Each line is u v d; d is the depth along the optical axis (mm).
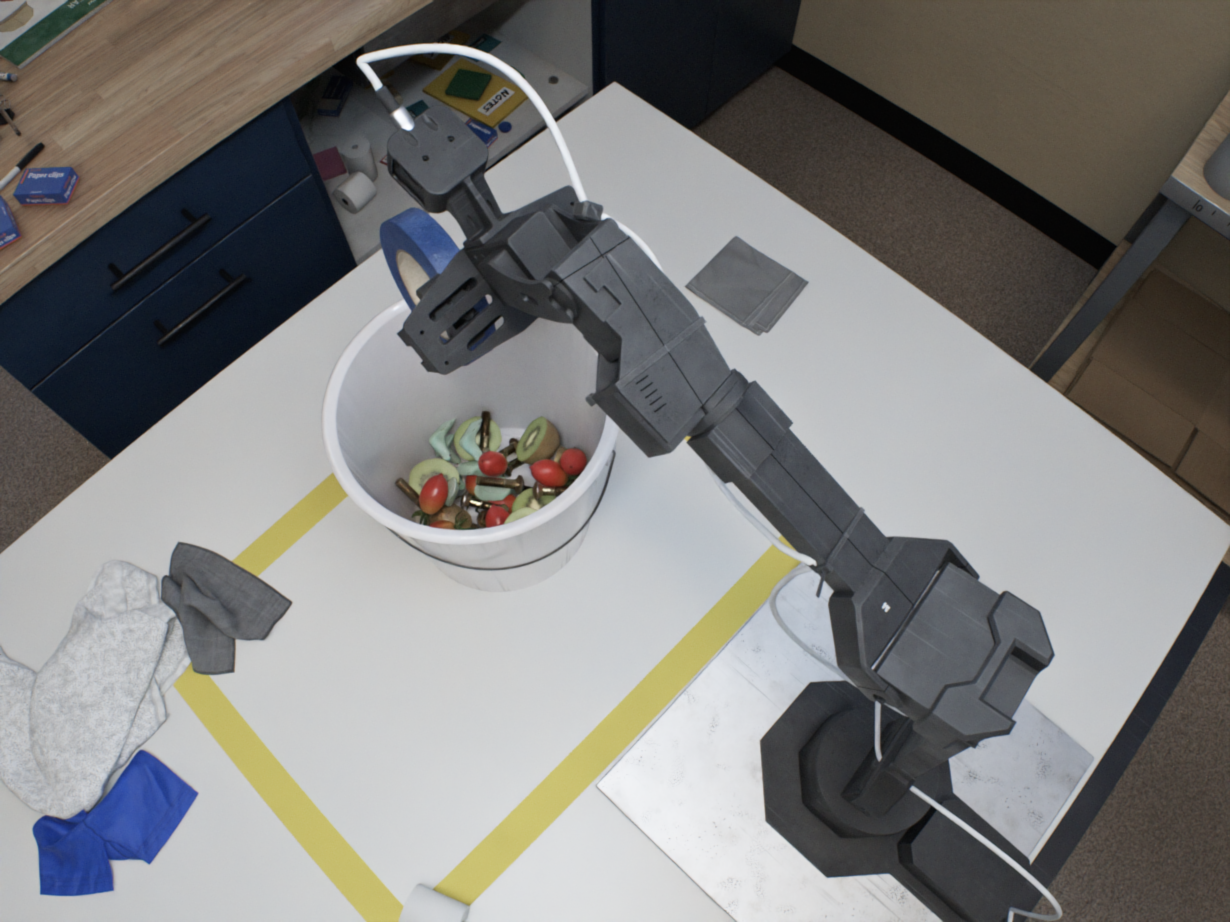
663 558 978
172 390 1333
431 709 901
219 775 865
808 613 937
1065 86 1807
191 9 1129
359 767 873
